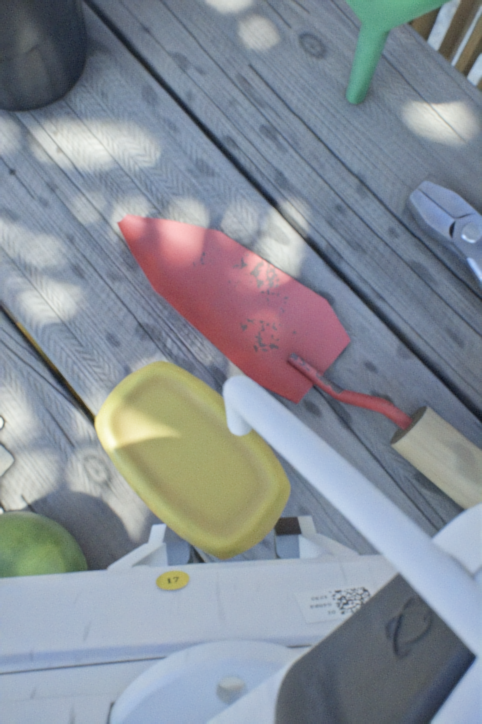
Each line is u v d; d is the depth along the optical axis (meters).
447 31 0.580
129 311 0.369
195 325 0.337
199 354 0.361
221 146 0.400
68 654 0.158
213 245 0.371
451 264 0.370
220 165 0.389
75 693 0.146
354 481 0.066
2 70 0.357
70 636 0.163
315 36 0.409
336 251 0.374
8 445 0.352
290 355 0.351
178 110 0.399
